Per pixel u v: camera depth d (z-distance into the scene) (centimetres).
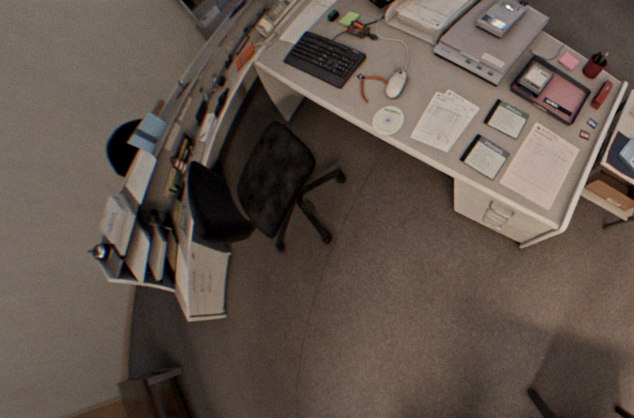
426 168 145.6
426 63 87.5
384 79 78.2
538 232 125.1
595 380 178.0
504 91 102.4
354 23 68.9
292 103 93.8
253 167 58.0
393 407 115.6
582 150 116.0
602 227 197.5
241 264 72.1
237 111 56.0
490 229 160.4
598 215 197.3
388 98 79.6
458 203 127.3
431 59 88.5
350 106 72.0
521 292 164.1
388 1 71.7
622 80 227.7
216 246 44.5
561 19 206.6
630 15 249.5
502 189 97.7
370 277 122.9
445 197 149.6
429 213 144.0
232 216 37.4
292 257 98.4
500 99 101.2
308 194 107.3
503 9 95.3
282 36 46.8
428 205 144.2
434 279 140.8
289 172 71.5
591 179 154.5
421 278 137.2
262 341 74.7
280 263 93.1
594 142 119.5
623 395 186.2
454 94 92.3
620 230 204.3
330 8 62.2
